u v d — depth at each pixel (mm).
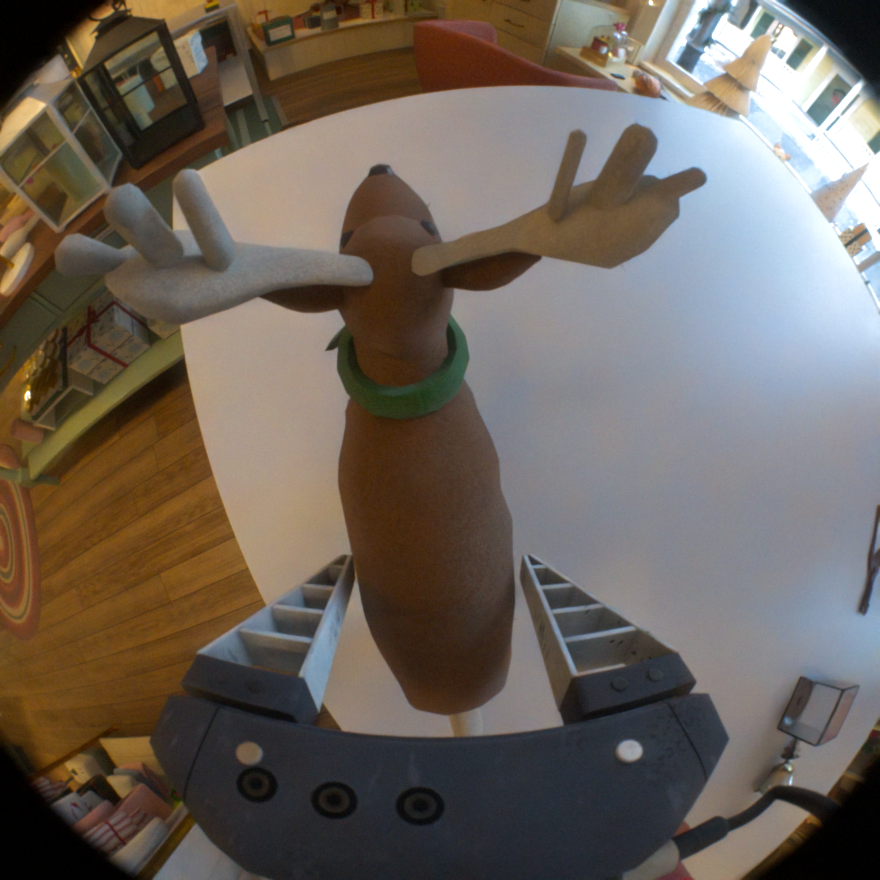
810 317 314
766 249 329
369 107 320
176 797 527
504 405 249
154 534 942
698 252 304
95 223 340
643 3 553
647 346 270
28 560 807
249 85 1185
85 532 901
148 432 1011
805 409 278
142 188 358
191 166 410
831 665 212
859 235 465
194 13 591
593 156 323
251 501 224
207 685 62
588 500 240
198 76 432
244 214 273
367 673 205
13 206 286
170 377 1058
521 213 289
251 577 952
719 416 263
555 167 310
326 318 254
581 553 232
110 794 303
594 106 360
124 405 1021
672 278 290
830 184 465
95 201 332
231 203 276
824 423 278
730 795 172
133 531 934
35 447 756
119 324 704
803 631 224
